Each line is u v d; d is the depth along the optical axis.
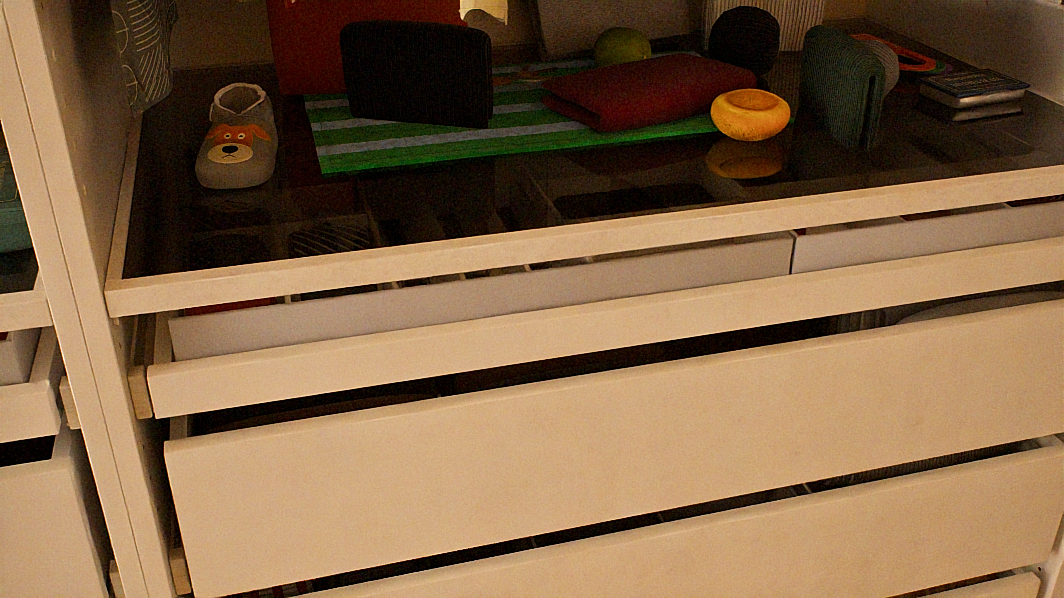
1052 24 1.125
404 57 1.013
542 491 0.954
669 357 1.137
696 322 0.911
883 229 0.948
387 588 0.962
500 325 0.858
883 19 1.417
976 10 1.237
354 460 0.879
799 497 1.074
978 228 0.979
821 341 0.975
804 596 1.128
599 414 0.930
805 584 1.119
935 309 1.040
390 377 0.850
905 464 1.130
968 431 1.076
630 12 1.255
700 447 0.982
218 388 0.811
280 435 0.848
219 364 0.806
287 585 0.986
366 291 0.855
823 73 1.031
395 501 0.912
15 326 0.741
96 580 0.864
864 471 1.120
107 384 0.779
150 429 0.900
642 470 0.976
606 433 0.942
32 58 0.659
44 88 0.670
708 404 0.960
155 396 0.800
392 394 0.935
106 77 0.935
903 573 1.157
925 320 1.009
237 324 0.814
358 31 1.015
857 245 0.948
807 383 0.982
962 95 1.088
